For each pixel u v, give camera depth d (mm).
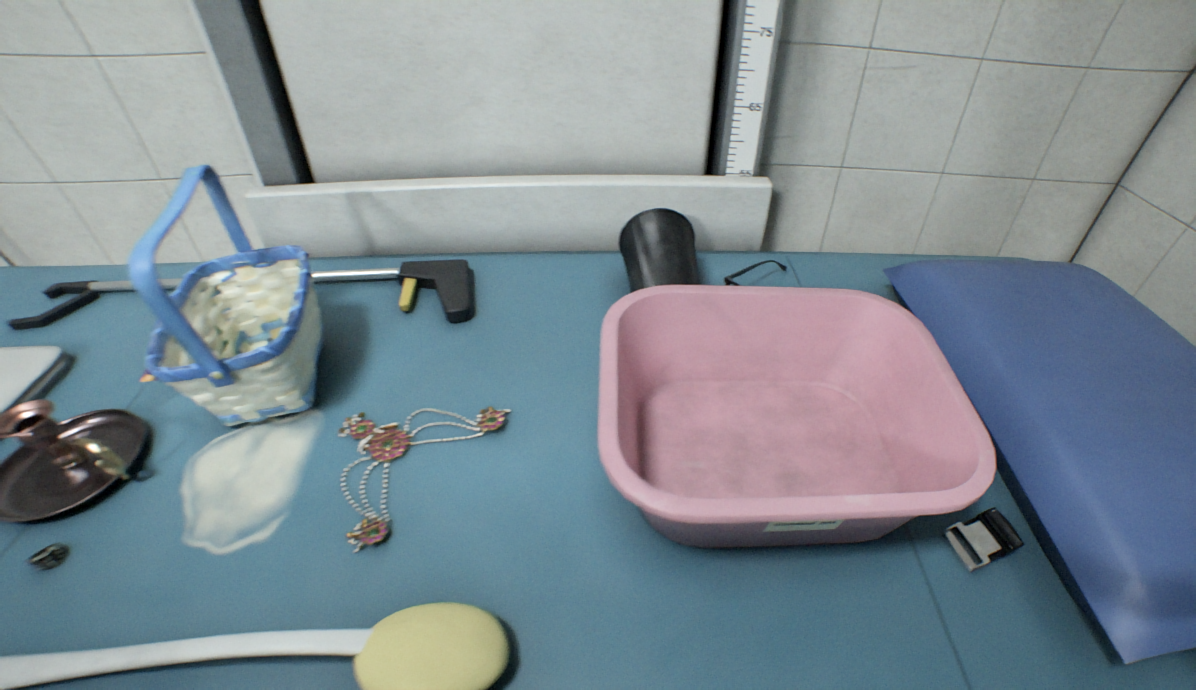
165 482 506
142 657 365
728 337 596
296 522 483
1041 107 867
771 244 1045
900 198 984
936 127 893
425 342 672
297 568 450
